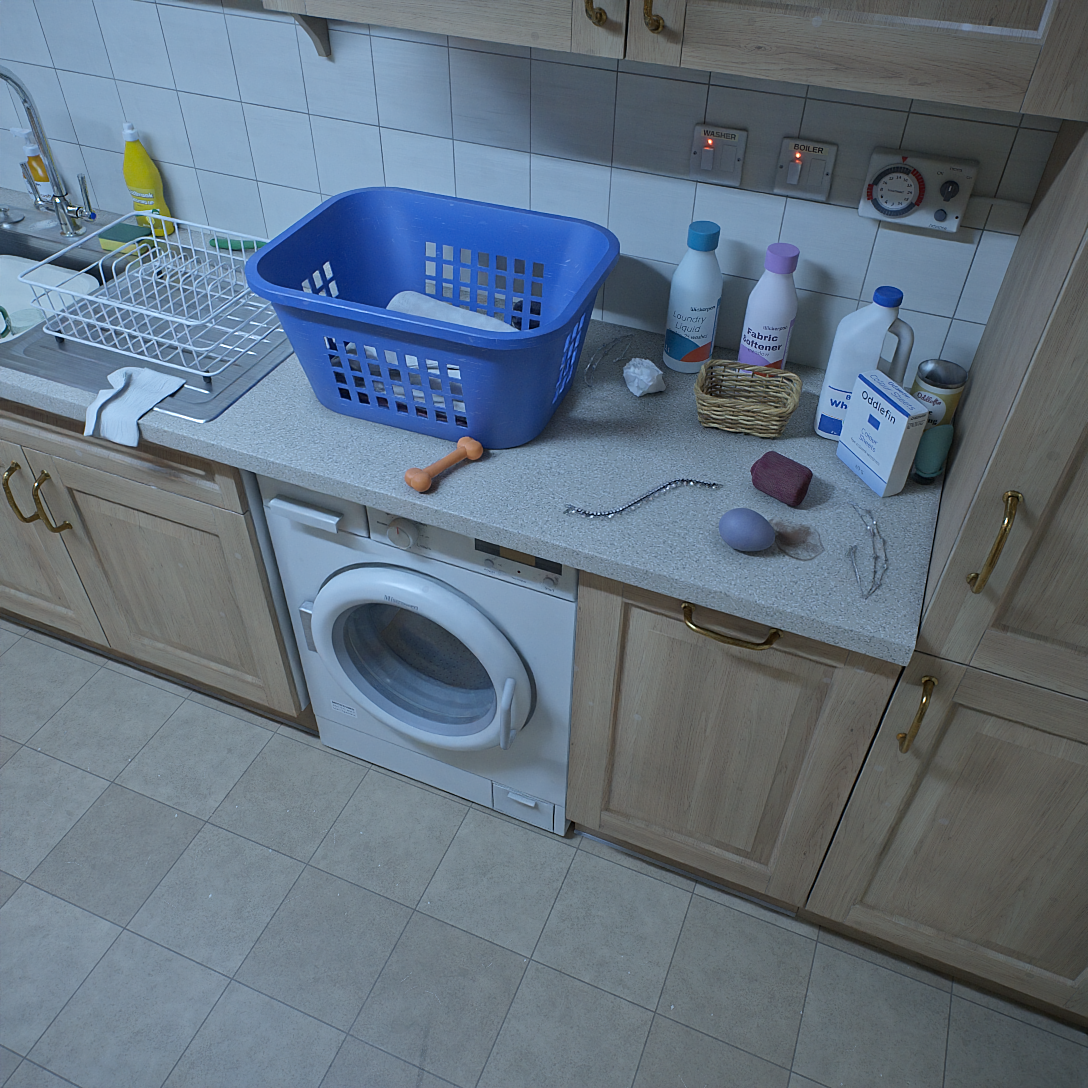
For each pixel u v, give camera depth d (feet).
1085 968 5.060
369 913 6.155
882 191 4.697
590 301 4.927
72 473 5.827
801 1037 5.643
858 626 4.035
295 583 5.845
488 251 5.379
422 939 6.035
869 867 5.199
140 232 6.460
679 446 4.961
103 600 6.701
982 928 5.154
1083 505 3.404
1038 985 5.272
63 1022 5.643
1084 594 3.619
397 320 4.338
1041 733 4.159
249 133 6.072
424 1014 5.701
